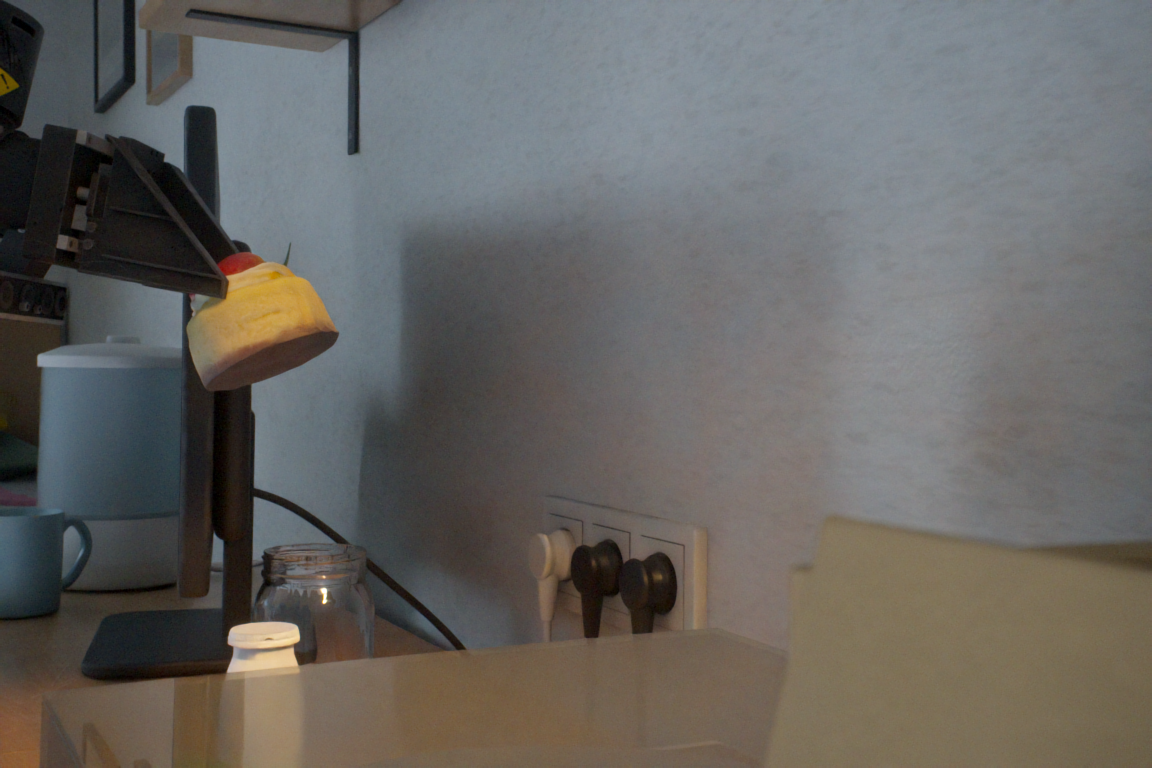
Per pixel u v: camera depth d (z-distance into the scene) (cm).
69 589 145.2
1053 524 62.8
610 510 97.8
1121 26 60.0
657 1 94.6
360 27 150.0
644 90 96.0
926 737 13.6
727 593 85.9
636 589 89.3
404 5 139.4
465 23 125.1
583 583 95.9
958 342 68.1
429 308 132.4
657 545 91.7
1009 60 65.5
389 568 141.5
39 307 79.4
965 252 67.8
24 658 114.1
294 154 174.9
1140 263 58.8
